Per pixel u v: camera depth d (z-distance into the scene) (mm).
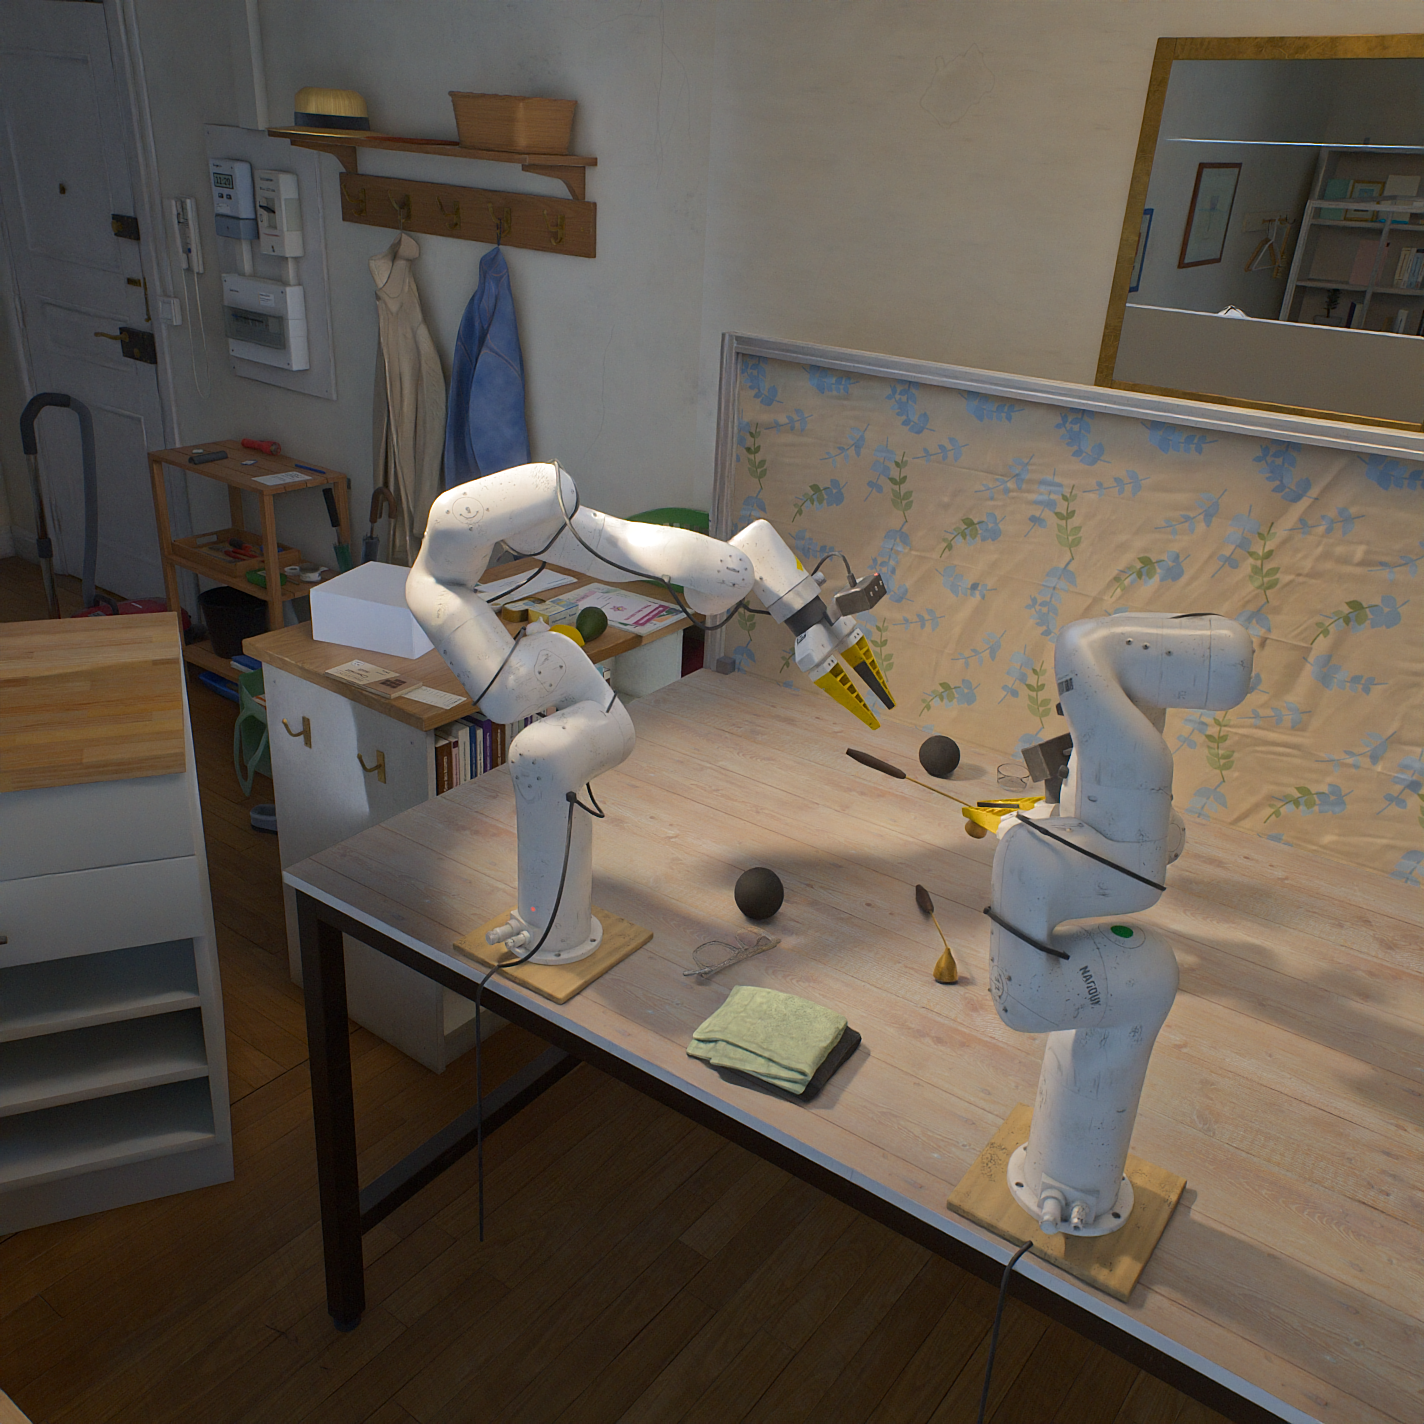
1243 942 1820
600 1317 2241
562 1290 2287
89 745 2050
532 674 1597
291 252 3894
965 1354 2218
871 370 2212
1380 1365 1206
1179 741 2131
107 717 2144
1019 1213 1323
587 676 1657
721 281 3082
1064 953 1184
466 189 3456
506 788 2110
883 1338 2236
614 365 3354
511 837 1968
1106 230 2521
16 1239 2341
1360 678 1944
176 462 4129
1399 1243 1339
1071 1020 1199
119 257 4534
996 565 2221
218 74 3945
